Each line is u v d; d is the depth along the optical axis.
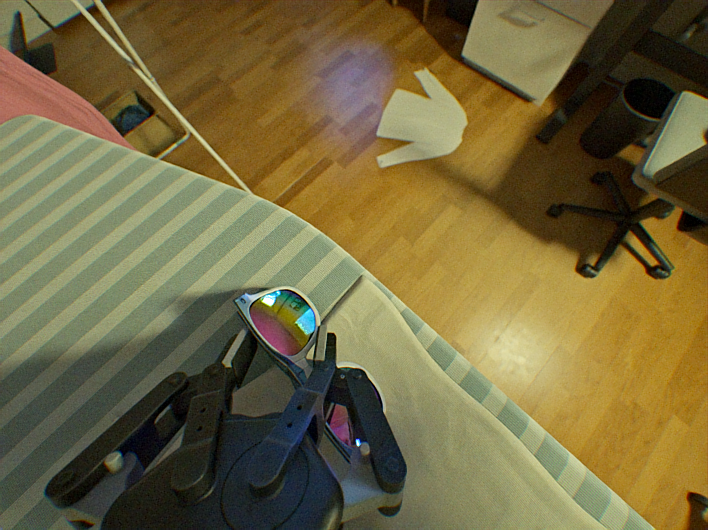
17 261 0.236
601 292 1.092
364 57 1.536
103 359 0.208
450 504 0.173
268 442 0.100
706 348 1.014
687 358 1.006
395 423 0.188
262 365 0.203
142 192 0.253
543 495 0.172
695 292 1.079
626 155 1.284
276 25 1.647
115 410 0.197
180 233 0.239
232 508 0.087
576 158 1.288
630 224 1.050
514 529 0.168
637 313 1.062
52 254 0.237
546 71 1.207
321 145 1.359
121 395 0.200
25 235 0.244
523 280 1.118
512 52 1.248
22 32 1.455
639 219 1.020
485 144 1.328
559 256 1.144
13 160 0.271
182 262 0.231
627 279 1.104
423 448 0.183
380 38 1.580
